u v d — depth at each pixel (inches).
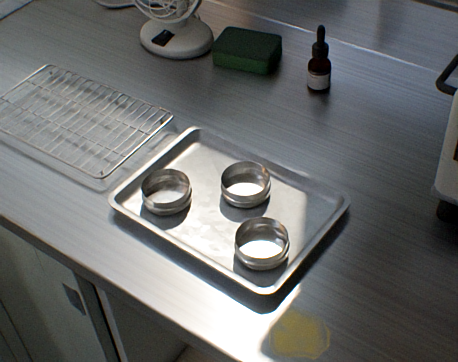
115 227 30.08
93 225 30.26
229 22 42.43
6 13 44.95
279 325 25.77
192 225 29.77
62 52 41.09
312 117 34.92
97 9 44.73
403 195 30.40
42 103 37.35
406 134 33.46
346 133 33.81
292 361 24.60
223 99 36.55
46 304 37.57
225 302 26.71
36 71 38.62
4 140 35.15
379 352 24.64
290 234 29.01
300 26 41.16
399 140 33.16
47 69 39.82
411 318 25.62
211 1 44.47
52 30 43.10
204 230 29.50
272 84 37.27
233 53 37.77
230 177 31.64
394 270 27.34
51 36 42.56
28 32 43.11
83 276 29.46
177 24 40.65
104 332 35.42
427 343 24.79
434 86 36.19
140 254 28.83
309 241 28.61
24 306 40.83
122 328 35.29
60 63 40.21
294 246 28.51
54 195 31.86
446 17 34.69
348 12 38.30
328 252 28.25
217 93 36.99
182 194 31.02
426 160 31.99
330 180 31.41
